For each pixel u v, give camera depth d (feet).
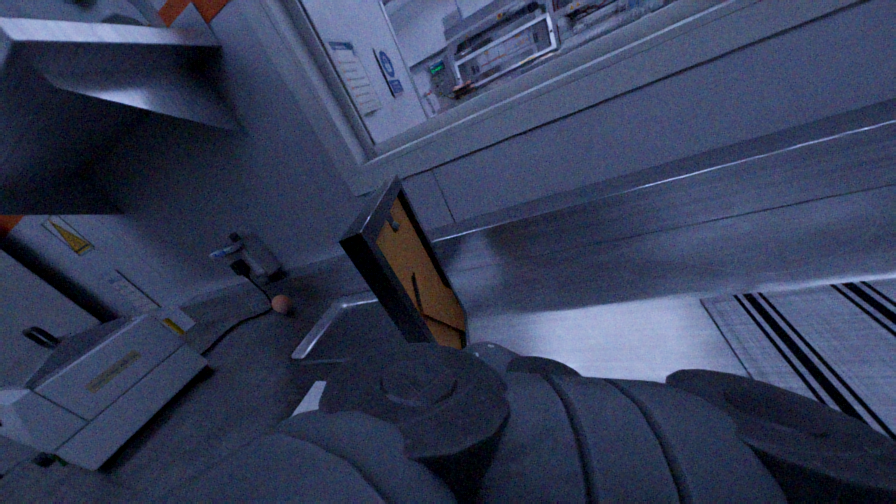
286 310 2.440
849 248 0.976
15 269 3.618
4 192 2.140
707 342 0.916
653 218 1.411
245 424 1.518
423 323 0.816
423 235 1.243
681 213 1.366
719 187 1.265
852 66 1.104
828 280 0.920
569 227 1.547
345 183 1.991
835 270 0.936
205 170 2.244
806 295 0.902
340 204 2.108
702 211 1.338
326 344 1.829
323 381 1.542
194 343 2.856
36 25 1.041
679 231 1.372
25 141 1.617
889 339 0.736
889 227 0.979
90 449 1.653
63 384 1.614
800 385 0.734
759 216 1.248
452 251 1.838
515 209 1.707
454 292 1.406
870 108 1.123
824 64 1.119
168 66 1.584
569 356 1.073
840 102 1.168
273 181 2.139
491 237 1.705
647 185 1.334
